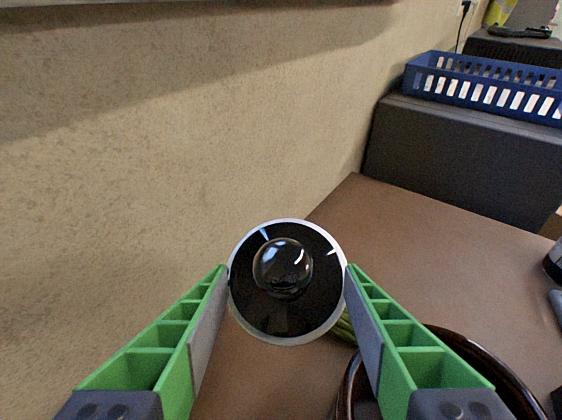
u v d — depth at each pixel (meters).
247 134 0.303
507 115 0.565
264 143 0.335
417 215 0.550
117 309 0.243
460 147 0.565
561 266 0.413
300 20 0.305
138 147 0.205
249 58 0.264
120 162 0.198
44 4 0.107
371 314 0.100
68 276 0.196
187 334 0.087
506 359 0.338
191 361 0.087
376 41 0.506
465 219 0.547
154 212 0.238
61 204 0.175
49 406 0.219
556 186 0.509
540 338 0.360
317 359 0.331
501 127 0.522
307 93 0.374
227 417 0.282
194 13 0.202
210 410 0.286
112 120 0.183
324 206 0.559
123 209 0.213
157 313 0.288
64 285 0.196
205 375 0.312
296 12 0.295
